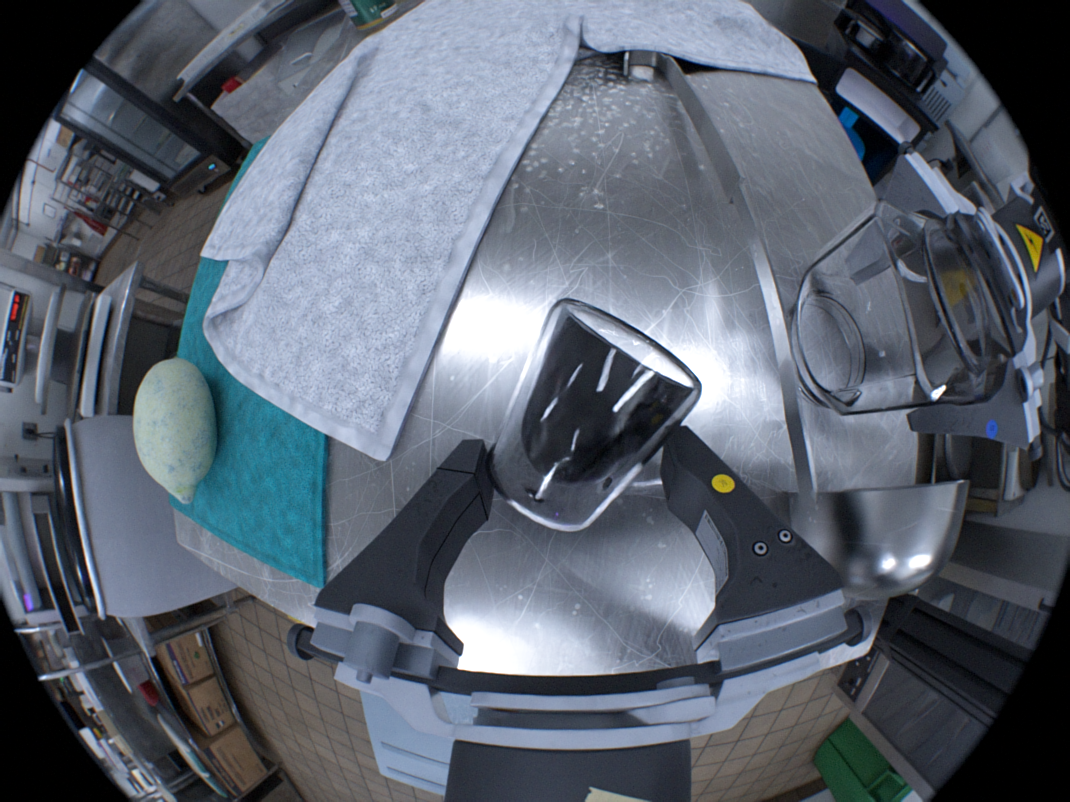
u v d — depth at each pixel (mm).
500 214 179
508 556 164
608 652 153
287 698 1086
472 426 172
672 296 164
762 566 76
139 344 948
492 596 164
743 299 159
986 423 53
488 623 163
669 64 159
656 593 153
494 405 171
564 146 179
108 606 216
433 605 97
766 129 162
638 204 170
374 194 182
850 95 388
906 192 76
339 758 1024
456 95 178
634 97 176
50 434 365
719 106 168
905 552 61
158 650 716
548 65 171
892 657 160
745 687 56
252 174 213
